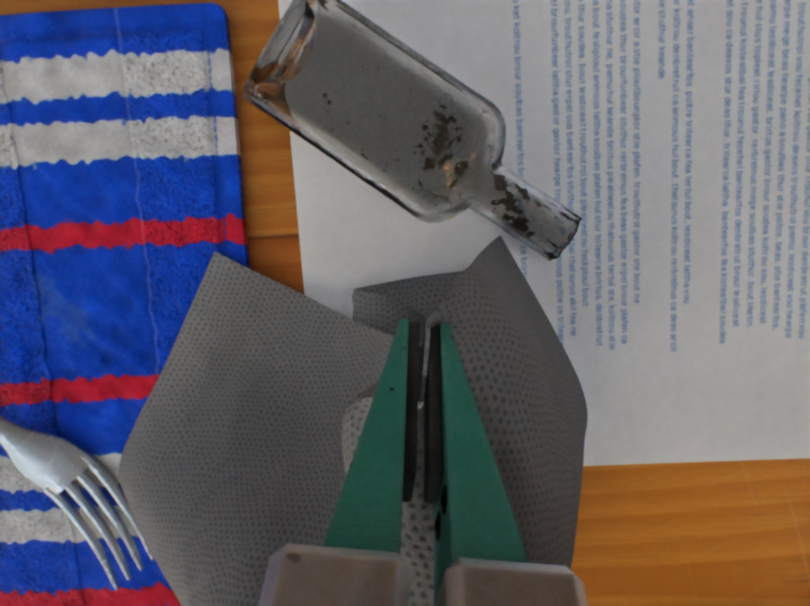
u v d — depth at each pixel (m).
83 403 0.205
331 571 0.053
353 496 0.063
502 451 0.106
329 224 0.195
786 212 0.187
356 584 0.052
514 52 0.184
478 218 0.192
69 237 0.196
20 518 0.212
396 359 0.086
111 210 0.194
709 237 0.190
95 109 0.189
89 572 0.214
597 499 0.205
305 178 0.193
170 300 0.197
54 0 0.189
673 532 0.206
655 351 0.196
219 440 0.183
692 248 0.190
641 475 0.203
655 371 0.197
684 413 0.199
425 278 0.195
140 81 0.187
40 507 0.211
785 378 0.195
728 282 0.191
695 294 0.192
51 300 0.199
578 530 0.207
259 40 0.187
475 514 0.062
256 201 0.195
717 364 0.196
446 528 0.064
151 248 0.195
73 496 0.208
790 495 0.201
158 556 0.173
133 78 0.187
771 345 0.194
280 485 0.162
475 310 0.104
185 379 0.196
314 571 0.052
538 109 0.186
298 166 0.192
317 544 0.140
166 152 0.190
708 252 0.190
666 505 0.204
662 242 0.190
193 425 0.189
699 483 0.202
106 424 0.205
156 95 0.187
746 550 0.205
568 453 0.136
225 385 0.193
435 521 0.071
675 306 0.193
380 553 0.055
